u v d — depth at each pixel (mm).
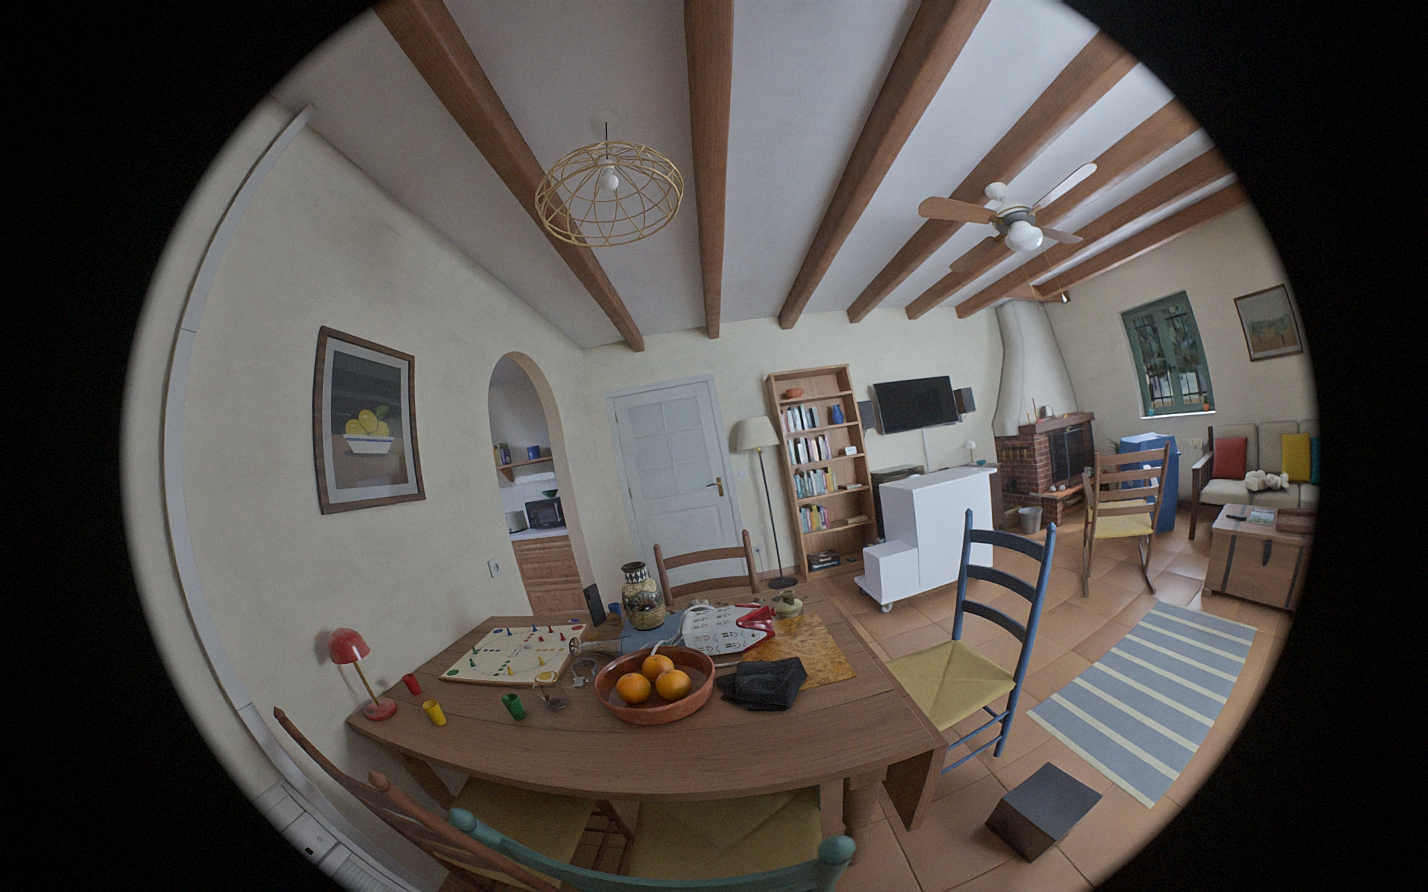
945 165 1101
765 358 3288
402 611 775
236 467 288
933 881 259
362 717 404
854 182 1214
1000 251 1758
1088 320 2371
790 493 3132
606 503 3229
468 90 390
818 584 2894
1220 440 852
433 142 592
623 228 1553
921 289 2808
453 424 1274
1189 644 424
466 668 756
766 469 3288
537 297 2051
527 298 2023
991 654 1293
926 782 377
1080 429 2500
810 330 3293
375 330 813
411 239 920
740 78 681
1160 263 1120
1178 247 803
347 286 643
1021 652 680
